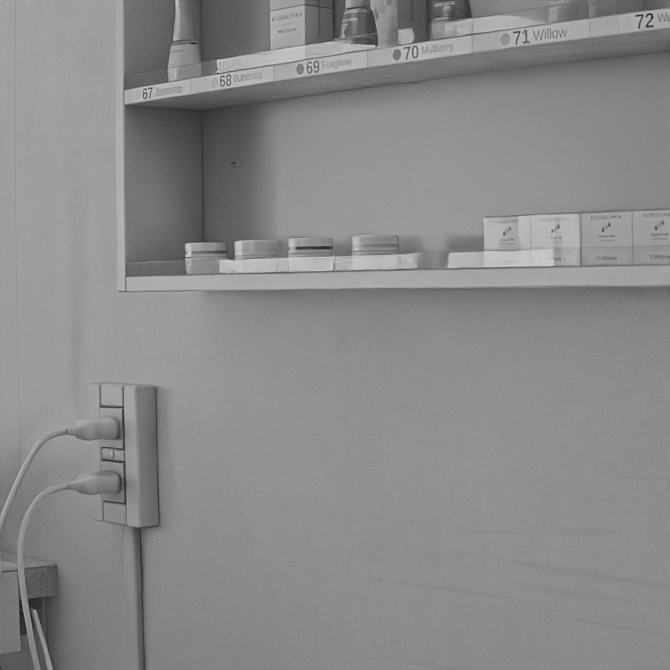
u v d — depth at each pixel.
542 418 1.116
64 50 1.507
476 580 1.162
